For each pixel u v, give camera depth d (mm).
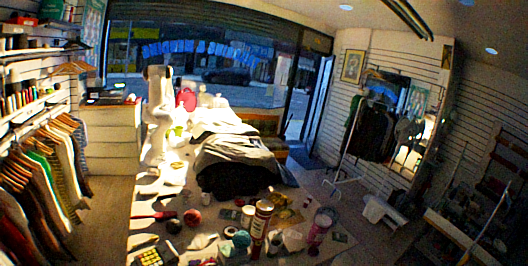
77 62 1389
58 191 955
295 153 4214
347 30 3417
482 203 1080
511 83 1199
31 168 623
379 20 2407
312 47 3772
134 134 2225
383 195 2928
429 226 1485
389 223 2163
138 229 795
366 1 1936
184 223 920
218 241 864
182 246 781
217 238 880
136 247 698
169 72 1224
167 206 1002
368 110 2612
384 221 2242
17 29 423
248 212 946
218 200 1143
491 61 1405
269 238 903
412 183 2449
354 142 2769
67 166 1082
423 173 2541
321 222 881
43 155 788
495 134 1594
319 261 828
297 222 1079
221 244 771
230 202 1157
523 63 739
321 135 4304
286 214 1106
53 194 787
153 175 1233
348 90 3564
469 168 2037
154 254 678
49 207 773
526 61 655
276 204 1178
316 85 4518
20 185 480
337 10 2622
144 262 629
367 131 2670
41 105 1071
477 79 1807
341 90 3711
